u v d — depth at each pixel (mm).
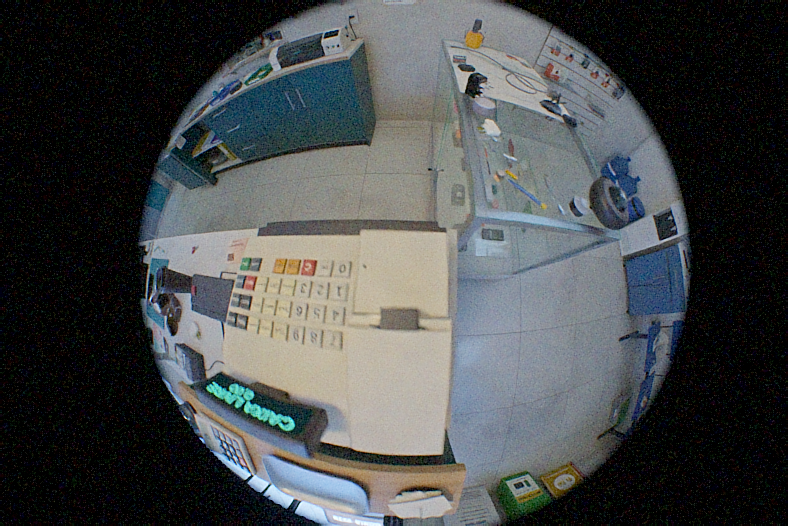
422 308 230
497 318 1227
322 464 170
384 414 181
